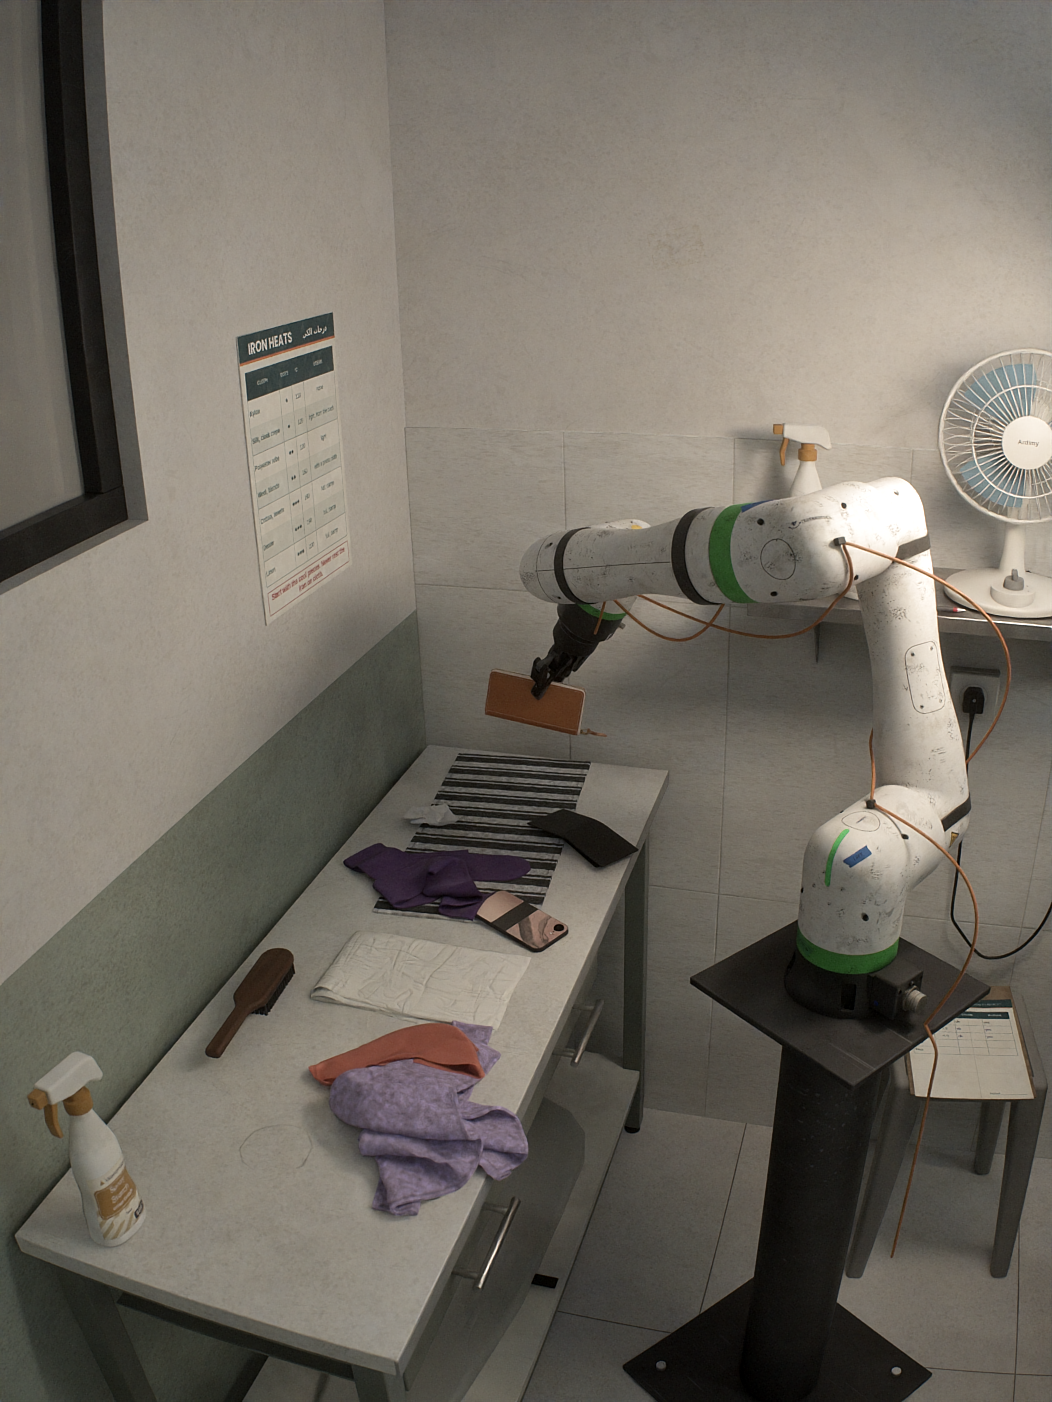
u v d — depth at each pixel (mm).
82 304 1303
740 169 1823
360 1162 1350
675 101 1807
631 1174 2448
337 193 1809
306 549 1843
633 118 1838
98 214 1294
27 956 1275
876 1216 2075
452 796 2171
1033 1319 1985
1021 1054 1996
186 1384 1637
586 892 1875
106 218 1293
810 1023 1500
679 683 2206
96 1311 1282
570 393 2058
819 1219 1666
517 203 1950
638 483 2079
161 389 1430
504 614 2256
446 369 2106
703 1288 2151
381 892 1864
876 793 1545
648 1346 2030
